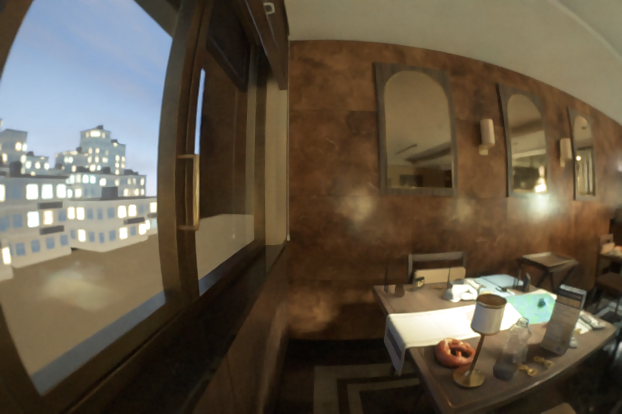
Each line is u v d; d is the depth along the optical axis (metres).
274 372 1.112
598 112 1.416
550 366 0.357
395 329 0.791
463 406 0.369
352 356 1.680
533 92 1.537
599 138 1.445
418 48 1.619
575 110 1.478
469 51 1.493
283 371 1.446
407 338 0.714
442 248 1.695
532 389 0.331
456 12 1.080
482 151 1.617
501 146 1.610
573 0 0.508
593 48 0.654
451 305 0.918
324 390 1.312
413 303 0.991
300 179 1.743
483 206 1.651
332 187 1.731
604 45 0.526
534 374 0.363
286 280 1.671
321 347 1.786
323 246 1.756
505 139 1.592
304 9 1.300
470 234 1.671
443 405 0.393
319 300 1.780
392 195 1.703
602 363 0.570
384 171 1.677
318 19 1.409
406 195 1.696
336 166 1.721
